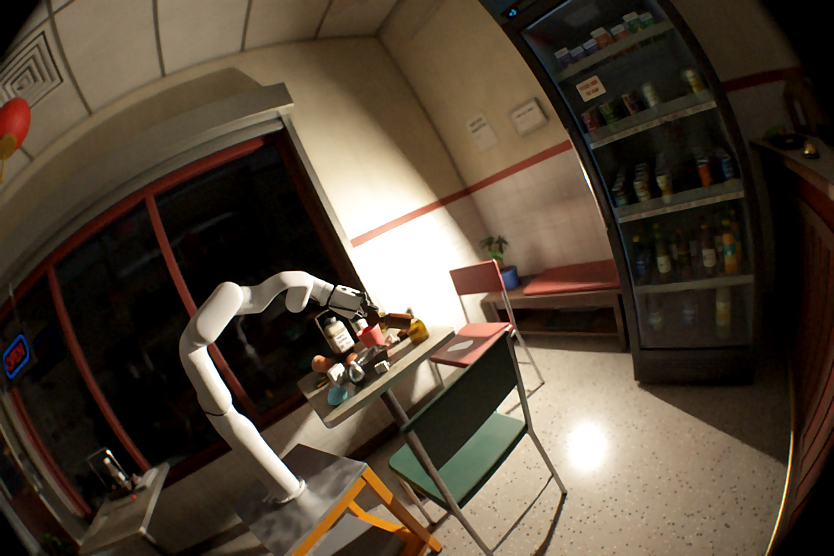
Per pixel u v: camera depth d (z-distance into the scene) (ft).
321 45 5.619
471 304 7.117
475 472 2.249
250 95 4.254
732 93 1.427
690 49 1.049
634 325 3.250
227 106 4.034
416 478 2.495
